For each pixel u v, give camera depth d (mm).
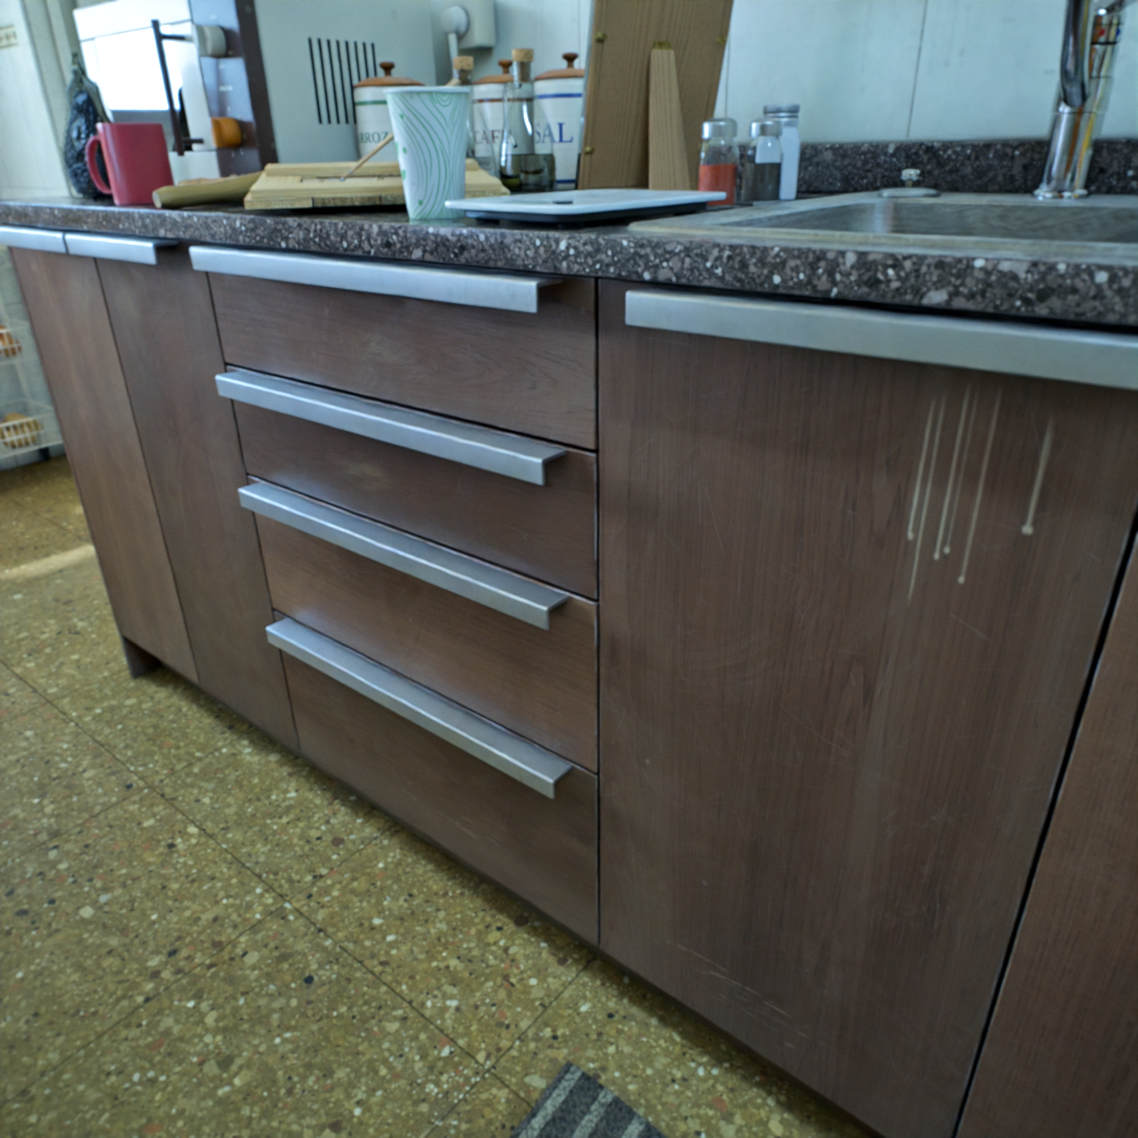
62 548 2363
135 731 1609
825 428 611
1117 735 557
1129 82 885
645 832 897
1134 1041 626
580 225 715
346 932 1187
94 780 1485
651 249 626
